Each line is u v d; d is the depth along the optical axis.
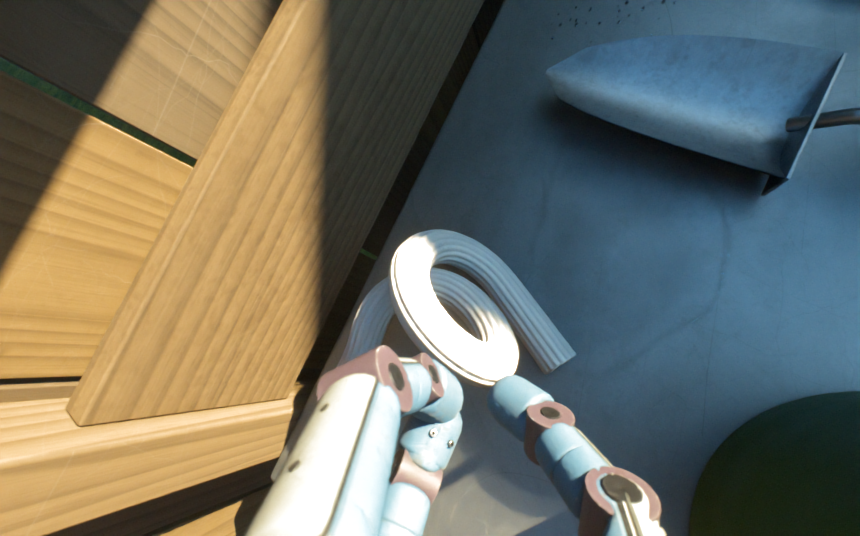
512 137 0.278
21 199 0.161
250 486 0.379
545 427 0.118
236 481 0.357
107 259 0.197
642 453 0.202
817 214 0.198
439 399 0.122
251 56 0.220
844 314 0.185
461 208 0.279
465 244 0.230
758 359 0.193
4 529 0.147
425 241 0.204
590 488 0.093
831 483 0.107
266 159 0.200
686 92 0.229
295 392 0.315
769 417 0.175
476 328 0.200
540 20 0.294
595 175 0.248
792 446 0.137
